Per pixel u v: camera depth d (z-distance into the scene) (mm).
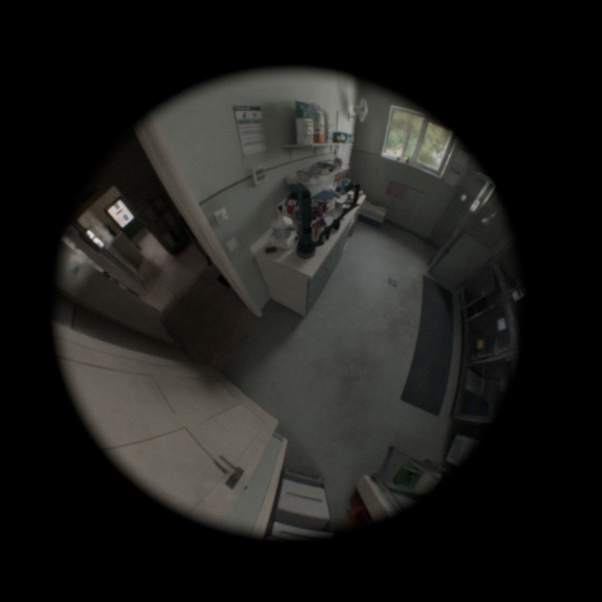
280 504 439
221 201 638
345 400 1234
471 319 1147
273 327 1704
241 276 1129
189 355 1576
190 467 266
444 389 1027
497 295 954
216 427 606
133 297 1369
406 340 1432
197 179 457
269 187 861
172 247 2753
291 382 1387
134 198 1517
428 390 1085
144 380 489
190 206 505
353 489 691
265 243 1110
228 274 1014
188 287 2175
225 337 1692
